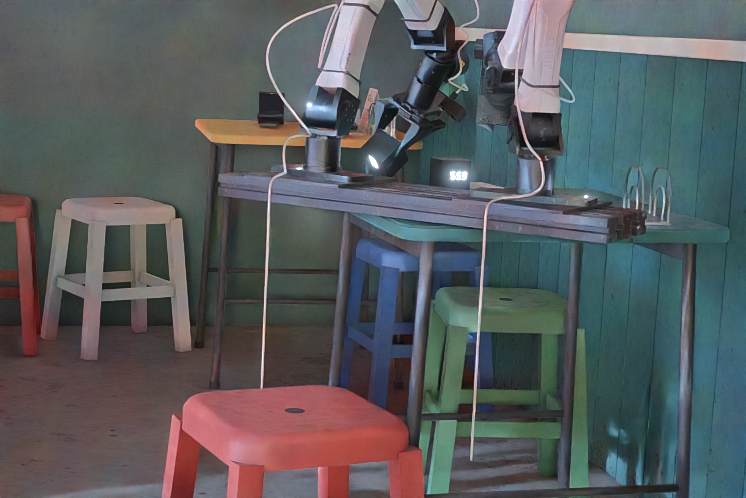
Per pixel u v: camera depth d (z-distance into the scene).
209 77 4.996
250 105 5.044
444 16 2.905
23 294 4.520
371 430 2.217
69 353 4.608
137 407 4.018
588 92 3.759
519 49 2.312
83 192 4.953
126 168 4.975
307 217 5.150
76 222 4.963
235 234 5.098
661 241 2.555
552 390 3.526
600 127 3.683
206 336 4.949
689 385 2.656
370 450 2.213
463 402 3.522
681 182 3.251
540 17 2.383
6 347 4.646
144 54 4.933
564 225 2.361
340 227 5.184
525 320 3.218
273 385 4.333
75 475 3.406
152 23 4.924
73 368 4.418
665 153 3.330
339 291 2.976
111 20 4.891
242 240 5.108
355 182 2.598
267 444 2.143
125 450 3.619
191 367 4.504
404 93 3.004
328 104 2.648
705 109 3.147
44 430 3.756
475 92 4.627
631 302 3.495
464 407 4.190
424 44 2.957
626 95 3.536
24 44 4.836
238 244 5.106
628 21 3.556
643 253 3.435
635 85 3.487
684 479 2.675
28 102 4.866
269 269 4.770
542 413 3.152
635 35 3.517
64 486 3.324
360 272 4.183
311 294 5.196
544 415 3.153
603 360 3.649
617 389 3.567
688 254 2.627
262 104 4.586
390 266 3.948
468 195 2.538
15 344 4.693
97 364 4.483
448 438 3.218
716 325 3.089
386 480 3.484
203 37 4.971
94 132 4.932
